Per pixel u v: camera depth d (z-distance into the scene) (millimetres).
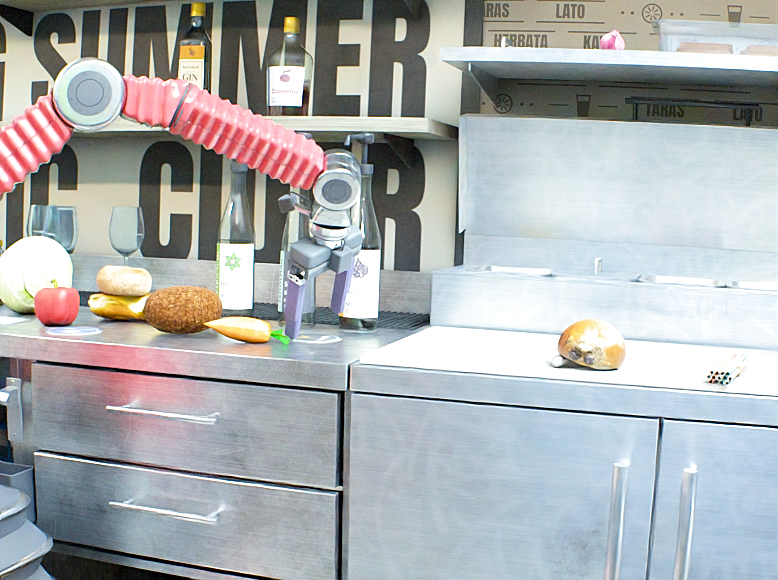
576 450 1484
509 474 1512
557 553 1508
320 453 1599
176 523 1677
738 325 1830
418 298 2225
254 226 2311
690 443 1444
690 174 2032
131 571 2162
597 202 2094
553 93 2121
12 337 1691
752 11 2006
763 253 2045
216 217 2331
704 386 1437
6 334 1694
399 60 2189
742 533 1441
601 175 2076
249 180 2301
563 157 2084
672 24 2047
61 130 1415
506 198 2137
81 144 2396
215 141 1521
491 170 2128
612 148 2055
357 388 1552
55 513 1736
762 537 1435
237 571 1660
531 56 1850
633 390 1455
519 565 1524
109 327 1830
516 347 1713
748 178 2006
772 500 1426
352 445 1564
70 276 1972
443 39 2162
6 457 2341
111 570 2081
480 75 1993
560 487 1496
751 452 1425
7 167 1395
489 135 2107
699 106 1960
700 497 1449
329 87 2233
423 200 2212
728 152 2001
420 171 2207
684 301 1849
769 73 1790
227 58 2281
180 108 1479
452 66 2164
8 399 1719
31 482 1742
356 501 1573
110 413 1683
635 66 1836
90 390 1687
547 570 1515
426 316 2157
